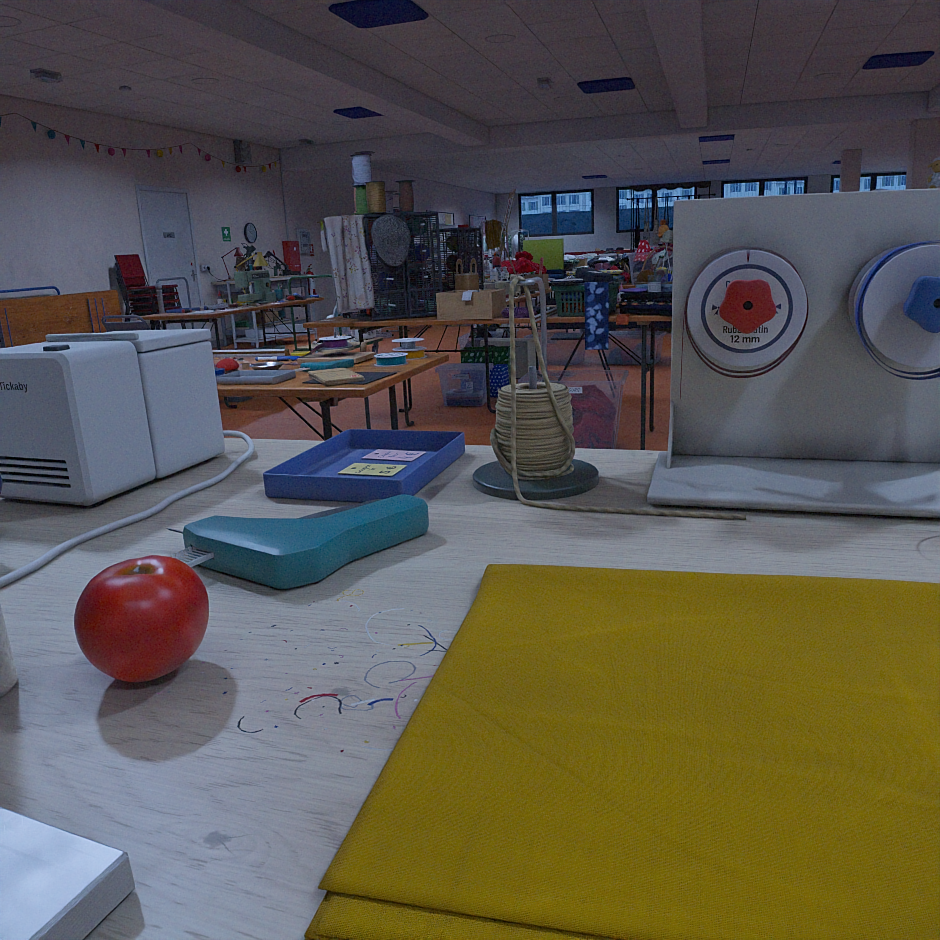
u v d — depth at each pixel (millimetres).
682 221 630
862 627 377
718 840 247
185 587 363
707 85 8706
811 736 296
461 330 11317
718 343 578
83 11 5107
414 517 537
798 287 551
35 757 314
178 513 625
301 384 2159
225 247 10827
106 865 233
